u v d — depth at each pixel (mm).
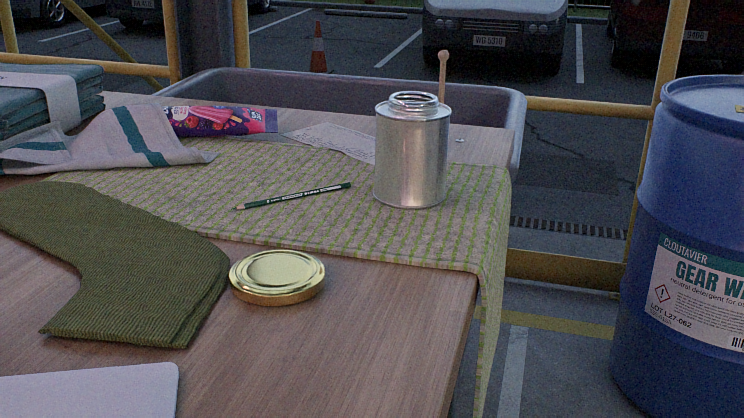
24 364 419
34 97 762
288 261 522
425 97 640
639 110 1963
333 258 550
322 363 426
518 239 5133
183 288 490
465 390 1748
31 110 753
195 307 470
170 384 397
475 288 529
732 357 1476
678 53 1884
